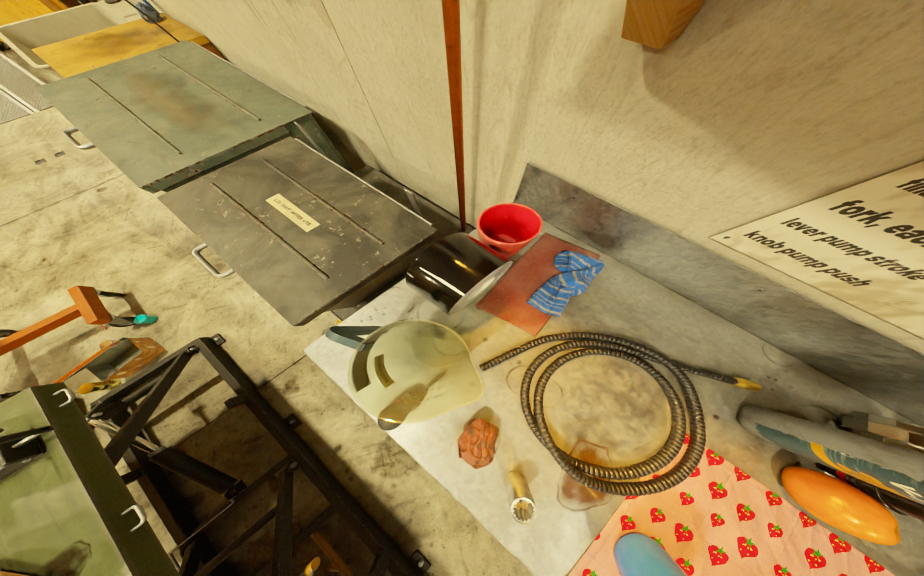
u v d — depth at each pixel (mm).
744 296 280
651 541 231
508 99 256
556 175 306
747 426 273
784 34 125
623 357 303
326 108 582
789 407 290
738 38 135
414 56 285
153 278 1329
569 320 336
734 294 286
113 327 1220
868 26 110
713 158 189
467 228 585
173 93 551
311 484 956
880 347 231
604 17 160
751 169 180
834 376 299
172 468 839
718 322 332
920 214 146
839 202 164
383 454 993
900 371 239
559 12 172
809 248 198
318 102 581
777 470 266
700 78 157
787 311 261
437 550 875
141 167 456
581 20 168
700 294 322
